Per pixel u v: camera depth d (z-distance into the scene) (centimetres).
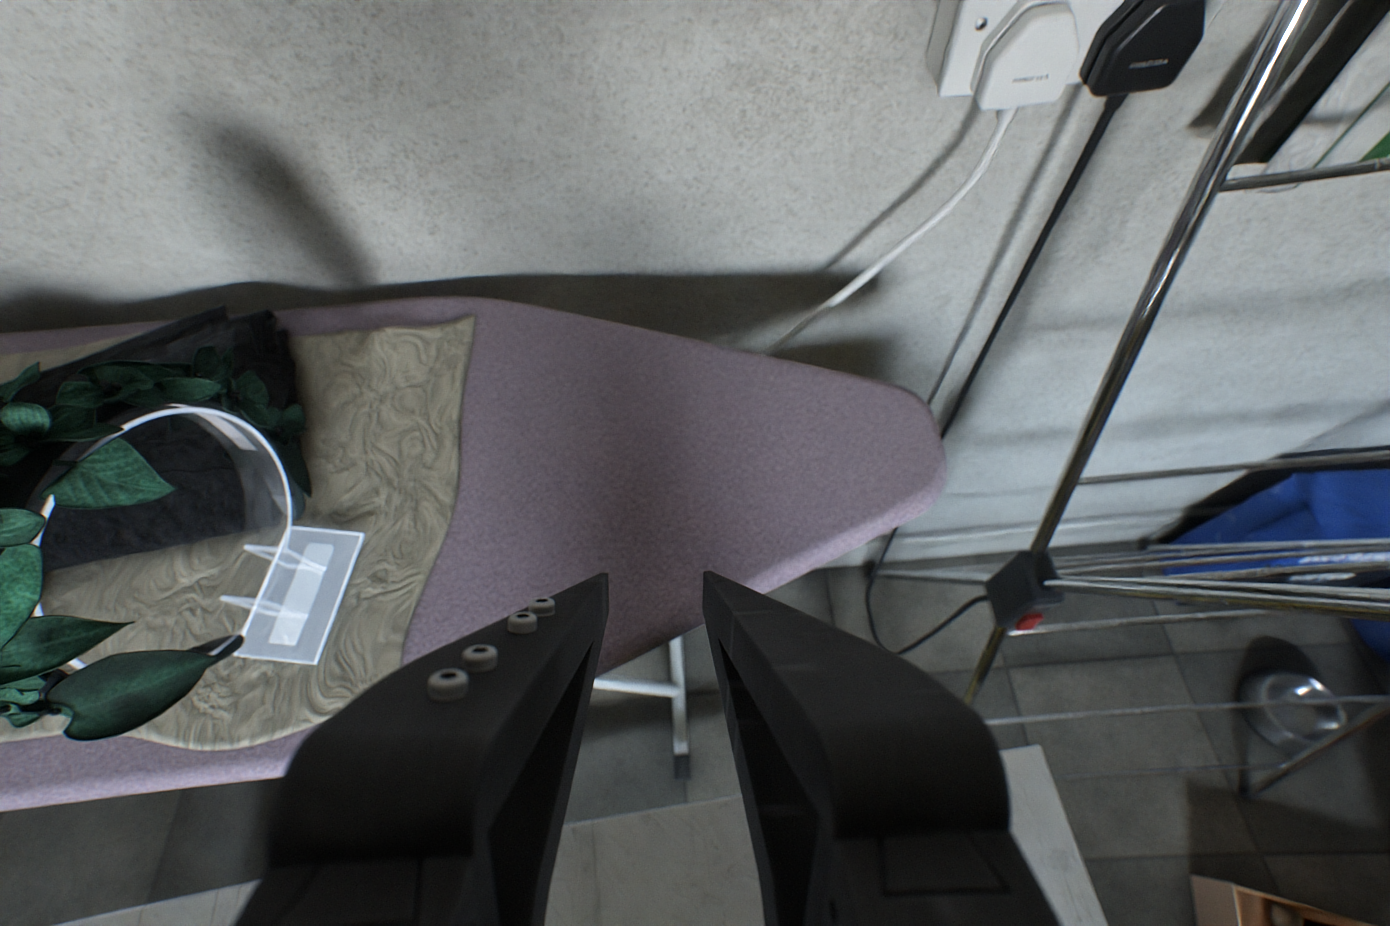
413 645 40.4
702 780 115.0
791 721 8.0
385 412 48.5
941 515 114.2
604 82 41.4
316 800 6.3
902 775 6.8
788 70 41.6
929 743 6.9
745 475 44.3
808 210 51.8
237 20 37.2
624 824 35.2
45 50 38.3
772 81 42.2
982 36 36.6
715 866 34.1
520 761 7.9
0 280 52.9
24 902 114.2
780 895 9.2
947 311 64.3
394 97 41.4
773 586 42.0
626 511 43.6
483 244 52.5
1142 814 108.6
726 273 57.5
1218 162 34.1
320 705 38.9
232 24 37.3
